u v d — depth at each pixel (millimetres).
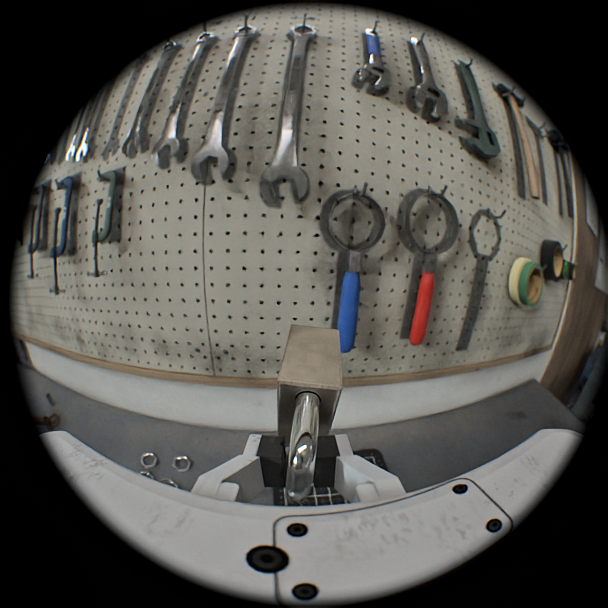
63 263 270
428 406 513
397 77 240
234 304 348
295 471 59
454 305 394
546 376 623
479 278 382
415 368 430
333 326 378
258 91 240
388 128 280
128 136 206
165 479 276
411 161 301
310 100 255
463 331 417
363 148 290
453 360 439
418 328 357
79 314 311
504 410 473
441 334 411
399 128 280
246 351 376
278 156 258
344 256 342
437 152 297
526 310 434
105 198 256
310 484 59
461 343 427
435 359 430
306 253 335
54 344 318
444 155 299
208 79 214
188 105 229
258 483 68
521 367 548
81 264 282
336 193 311
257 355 380
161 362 366
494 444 366
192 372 379
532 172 263
